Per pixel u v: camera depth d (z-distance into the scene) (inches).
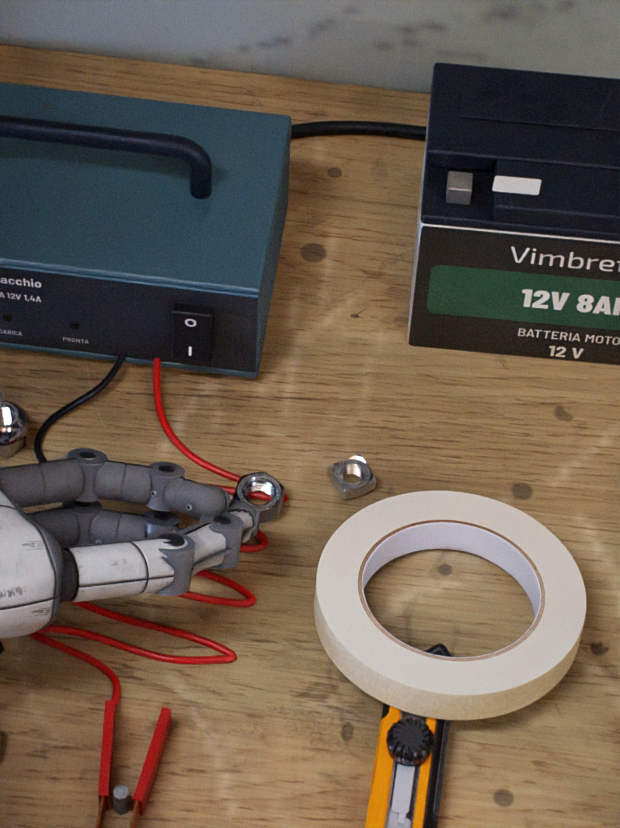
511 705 39.53
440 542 42.04
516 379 44.66
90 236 42.74
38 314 43.42
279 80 49.09
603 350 44.53
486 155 42.42
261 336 43.83
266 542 42.11
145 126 44.40
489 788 39.51
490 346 44.74
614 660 41.07
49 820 38.87
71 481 39.90
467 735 40.09
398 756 38.83
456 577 41.97
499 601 41.70
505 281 43.23
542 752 39.95
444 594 41.75
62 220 42.94
